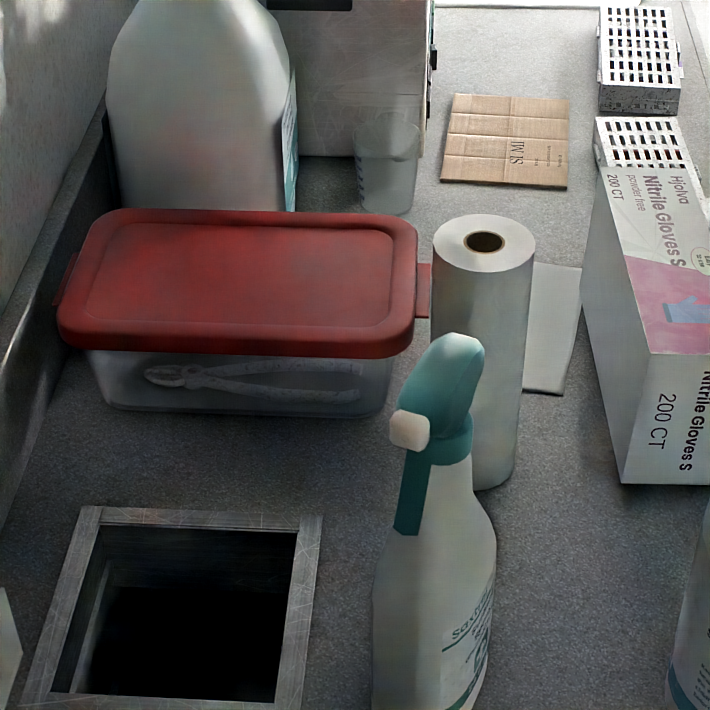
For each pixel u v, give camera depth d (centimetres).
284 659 82.5
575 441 98.2
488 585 73.2
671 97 135.8
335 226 104.1
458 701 75.4
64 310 95.4
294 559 89.3
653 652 82.8
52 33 105.7
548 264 115.9
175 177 107.8
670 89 135.2
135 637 135.0
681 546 89.8
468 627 71.6
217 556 93.4
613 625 84.5
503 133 133.8
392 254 101.1
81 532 91.3
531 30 153.5
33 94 101.3
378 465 96.4
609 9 151.5
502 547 89.9
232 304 96.3
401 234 102.6
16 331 93.5
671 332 88.1
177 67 102.5
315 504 93.4
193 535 92.1
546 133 133.7
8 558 89.7
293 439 98.7
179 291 97.7
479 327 84.4
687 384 88.0
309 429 99.6
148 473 96.1
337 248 101.9
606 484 94.6
